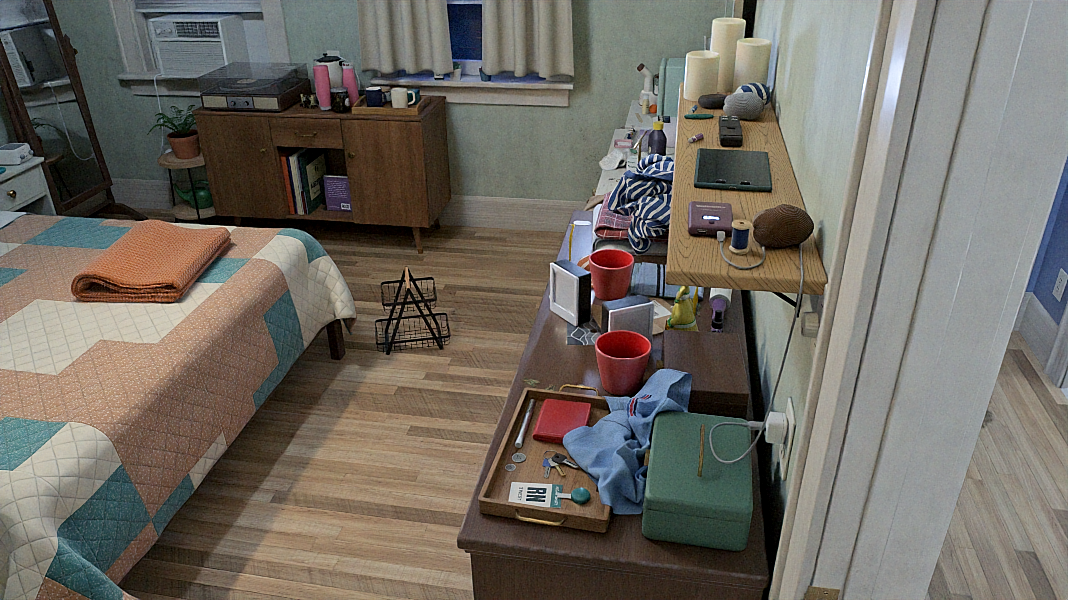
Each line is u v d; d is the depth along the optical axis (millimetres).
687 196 1290
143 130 4574
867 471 885
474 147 4242
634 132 3429
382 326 3506
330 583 2243
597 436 1417
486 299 3705
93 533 1875
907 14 684
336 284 3012
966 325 780
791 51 1530
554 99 4019
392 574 2268
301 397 3043
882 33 751
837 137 1035
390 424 2885
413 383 3112
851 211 839
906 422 833
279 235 2923
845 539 936
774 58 1805
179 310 2452
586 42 3871
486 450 2746
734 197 1282
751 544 1208
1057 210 3111
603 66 3911
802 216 1094
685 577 1179
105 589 1798
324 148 4281
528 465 1371
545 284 3825
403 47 3983
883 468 866
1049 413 2855
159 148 4611
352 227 4481
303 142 3928
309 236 2979
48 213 3877
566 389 1578
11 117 3816
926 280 755
